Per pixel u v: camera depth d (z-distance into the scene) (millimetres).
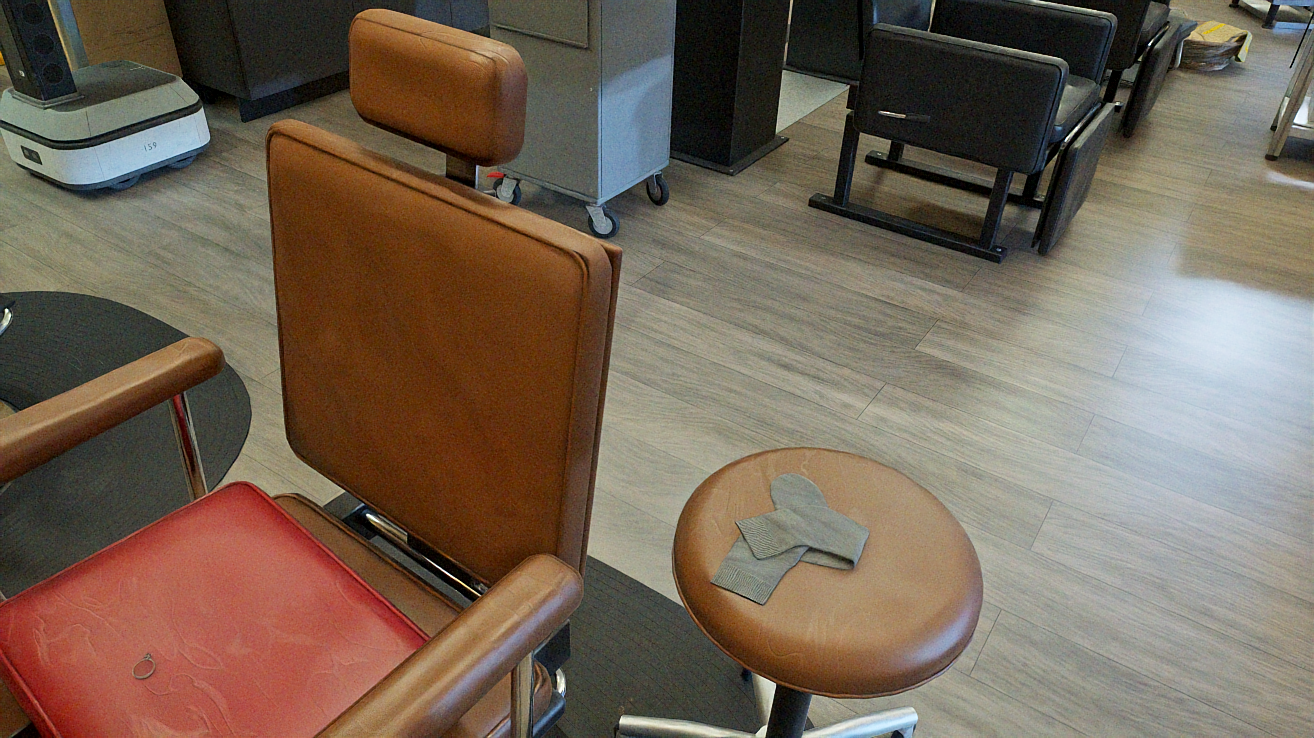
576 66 2563
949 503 1960
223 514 1031
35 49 2787
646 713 1526
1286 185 3355
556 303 817
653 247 2830
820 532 1084
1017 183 3296
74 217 2872
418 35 844
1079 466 2069
